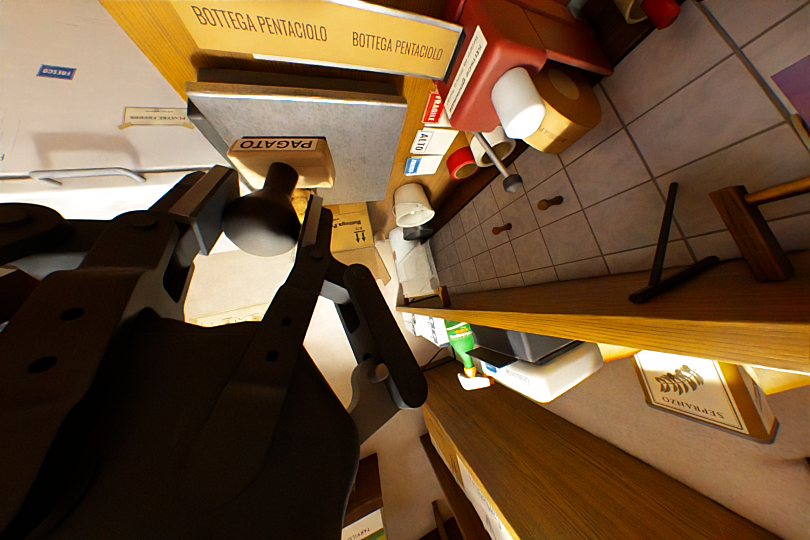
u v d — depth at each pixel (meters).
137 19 0.185
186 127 0.493
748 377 0.194
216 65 0.237
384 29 0.194
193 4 0.148
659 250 0.190
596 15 0.276
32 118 0.404
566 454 0.378
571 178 0.364
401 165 0.539
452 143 0.496
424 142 0.466
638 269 0.293
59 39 0.460
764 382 0.128
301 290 0.059
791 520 0.198
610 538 0.246
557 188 0.393
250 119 0.251
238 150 0.095
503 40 0.176
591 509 0.282
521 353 0.307
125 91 0.473
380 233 1.016
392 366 0.062
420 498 0.903
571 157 0.357
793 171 0.170
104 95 0.457
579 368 0.310
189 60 0.225
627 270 0.307
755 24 0.173
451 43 0.220
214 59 0.231
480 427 0.515
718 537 0.219
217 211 0.072
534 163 0.431
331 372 0.947
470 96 0.225
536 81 0.229
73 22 0.479
